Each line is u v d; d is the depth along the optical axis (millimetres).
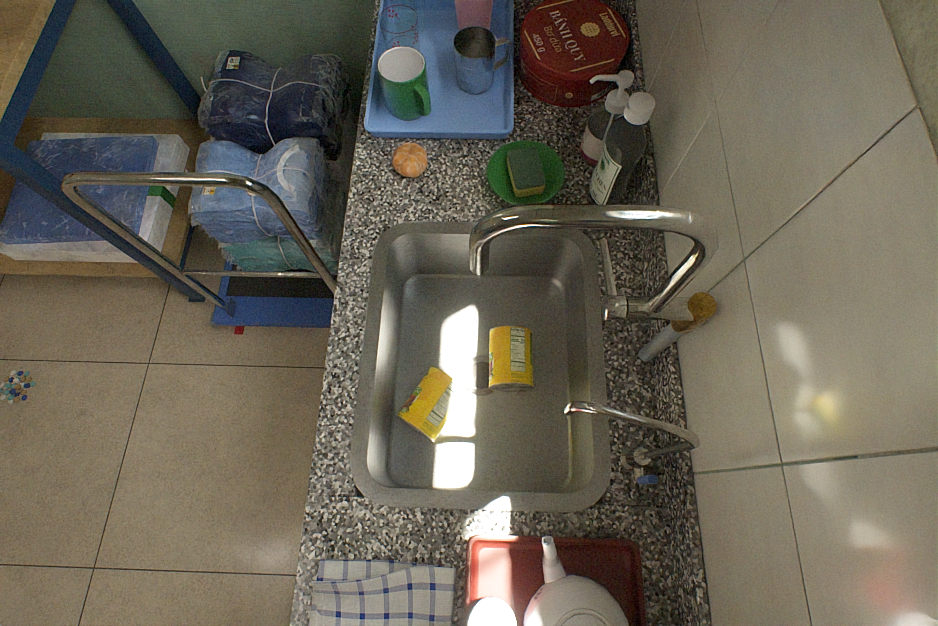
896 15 322
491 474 822
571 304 873
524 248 843
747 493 482
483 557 633
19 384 1587
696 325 559
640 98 620
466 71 852
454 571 627
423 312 926
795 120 420
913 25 309
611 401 705
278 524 1429
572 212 368
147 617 1350
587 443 717
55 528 1433
